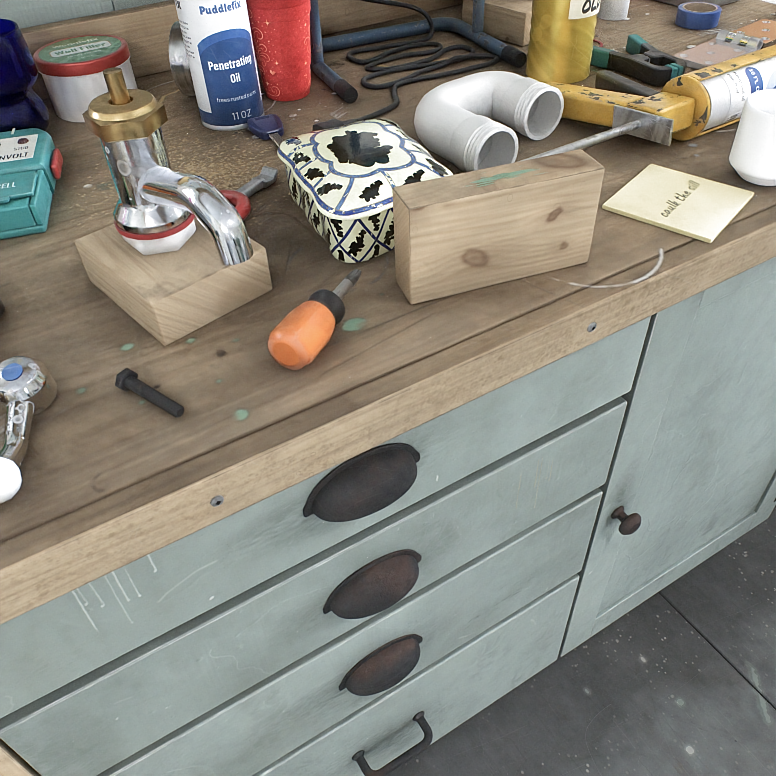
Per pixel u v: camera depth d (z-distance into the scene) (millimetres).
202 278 457
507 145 607
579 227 490
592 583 967
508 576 800
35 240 569
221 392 429
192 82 749
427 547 660
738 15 915
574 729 1135
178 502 379
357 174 510
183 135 707
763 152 561
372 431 432
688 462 907
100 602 467
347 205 492
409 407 437
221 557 506
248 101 701
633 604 1134
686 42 848
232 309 487
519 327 464
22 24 759
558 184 460
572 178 460
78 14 781
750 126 560
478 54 829
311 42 789
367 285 505
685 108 616
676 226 540
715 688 1174
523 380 579
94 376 444
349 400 419
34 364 412
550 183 457
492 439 608
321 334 435
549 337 473
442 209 442
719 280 551
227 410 418
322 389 428
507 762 1103
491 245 474
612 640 1242
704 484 991
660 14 931
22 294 514
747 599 1289
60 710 512
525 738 1128
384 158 525
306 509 523
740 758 1095
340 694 748
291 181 576
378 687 727
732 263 546
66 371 449
